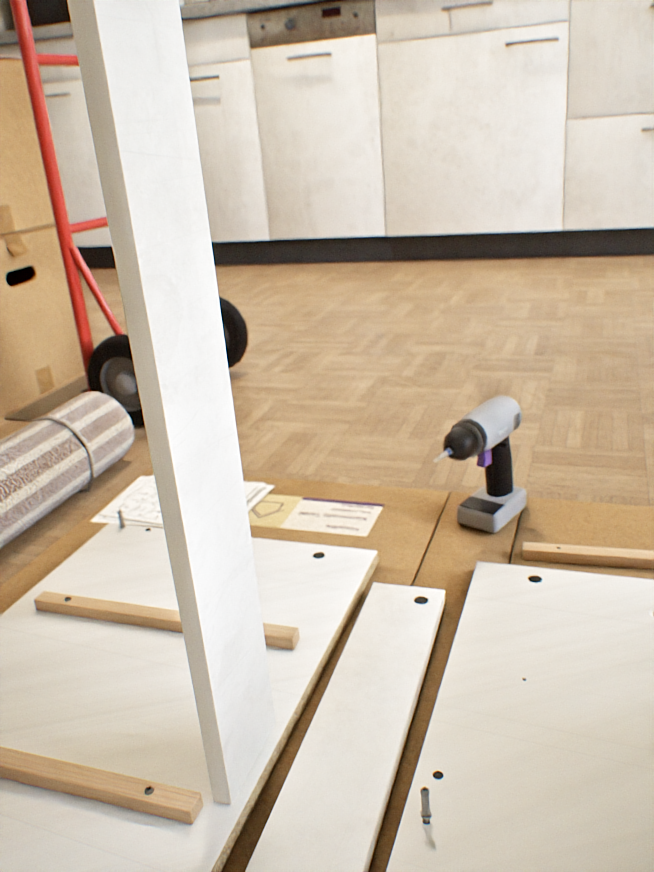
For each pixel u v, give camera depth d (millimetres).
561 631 753
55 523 1103
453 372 1588
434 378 1562
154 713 693
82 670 758
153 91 441
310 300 2337
